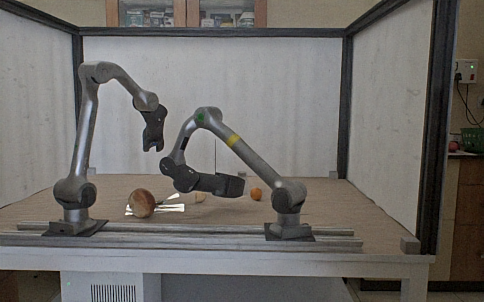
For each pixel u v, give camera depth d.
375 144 1.474
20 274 2.404
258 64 1.877
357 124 1.740
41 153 1.603
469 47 2.477
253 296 1.719
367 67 1.573
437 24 0.899
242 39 1.865
